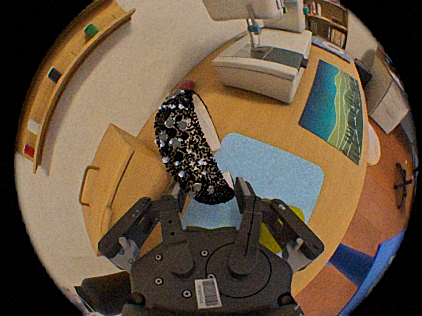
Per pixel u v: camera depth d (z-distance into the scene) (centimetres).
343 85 17.1
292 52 16.1
